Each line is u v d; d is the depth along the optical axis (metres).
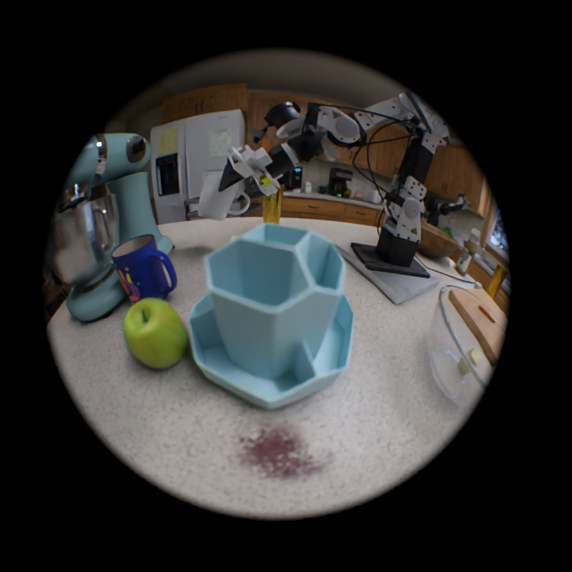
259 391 0.140
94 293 0.187
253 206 1.123
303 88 1.127
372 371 0.164
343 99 1.223
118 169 0.191
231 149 0.211
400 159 1.532
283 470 0.082
